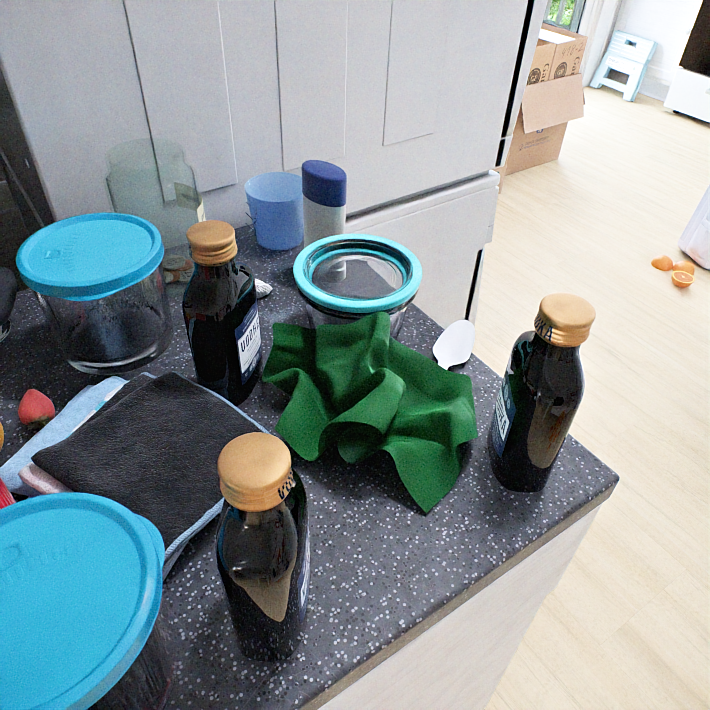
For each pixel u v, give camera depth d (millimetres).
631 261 2289
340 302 448
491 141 838
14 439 430
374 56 651
